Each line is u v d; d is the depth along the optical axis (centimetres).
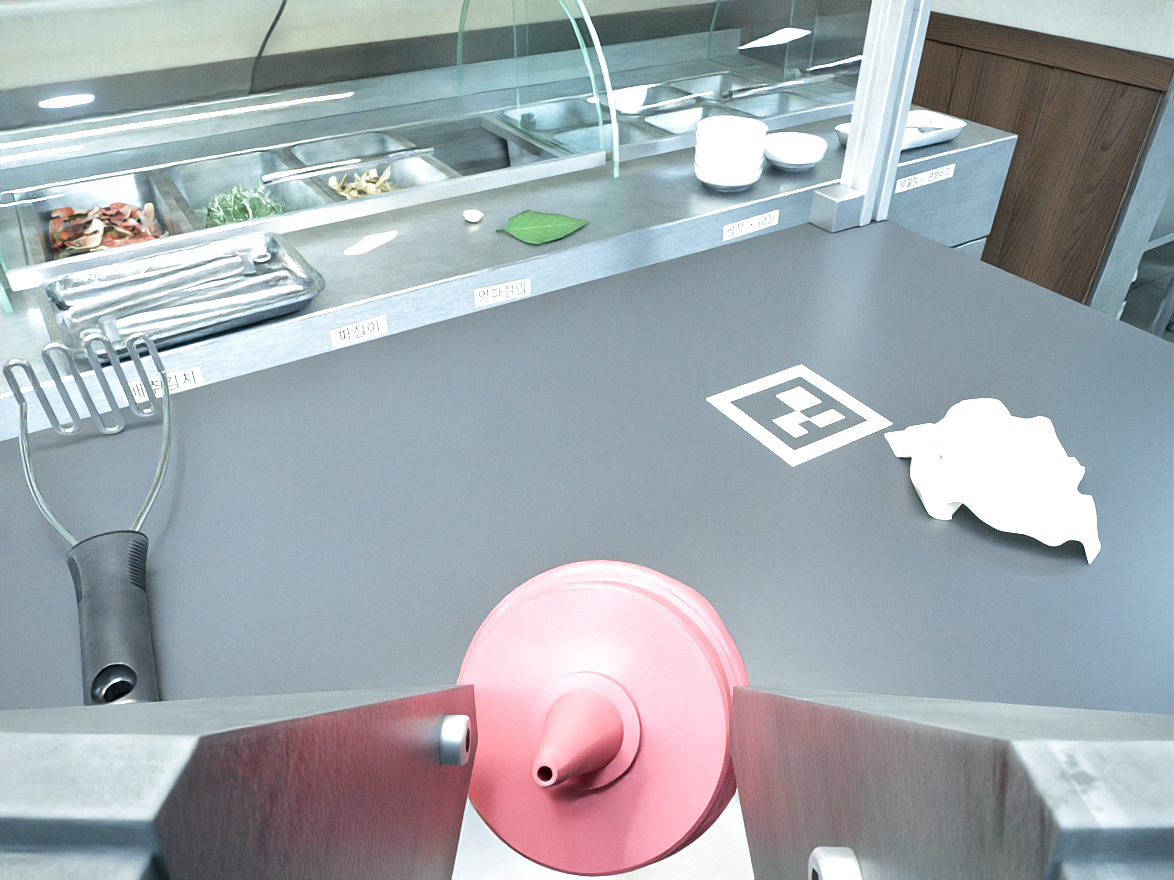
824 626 45.0
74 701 41.1
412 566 48.6
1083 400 62.6
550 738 10.7
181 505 53.0
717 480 55.0
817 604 46.3
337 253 96.4
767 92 121.9
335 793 6.1
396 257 95.5
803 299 75.8
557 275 98.6
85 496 53.7
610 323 72.2
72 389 75.5
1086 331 71.2
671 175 117.6
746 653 43.6
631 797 12.9
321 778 5.8
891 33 78.8
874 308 74.5
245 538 50.5
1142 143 142.8
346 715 6.4
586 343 69.4
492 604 46.3
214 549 49.8
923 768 5.1
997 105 162.3
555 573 15.2
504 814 13.1
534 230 101.4
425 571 48.3
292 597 46.7
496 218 104.8
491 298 95.1
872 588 47.2
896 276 79.7
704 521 51.8
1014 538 50.5
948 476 52.7
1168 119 139.2
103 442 58.4
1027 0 150.8
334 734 6.1
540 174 111.9
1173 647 43.8
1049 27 149.1
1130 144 144.3
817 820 7.6
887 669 42.7
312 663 43.0
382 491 54.1
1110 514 52.3
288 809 5.2
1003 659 43.2
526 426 59.9
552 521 51.8
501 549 49.8
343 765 6.3
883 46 81.1
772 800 9.6
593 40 110.7
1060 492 52.5
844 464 56.4
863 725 6.3
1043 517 51.7
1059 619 45.4
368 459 56.8
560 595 13.6
